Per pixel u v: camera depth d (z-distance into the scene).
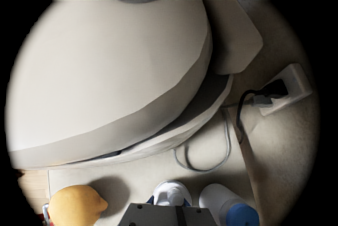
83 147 0.070
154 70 0.070
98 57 0.072
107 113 0.065
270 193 0.263
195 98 0.119
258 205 0.309
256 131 0.288
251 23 0.099
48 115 0.063
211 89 0.121
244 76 0.293
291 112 0.194
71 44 0.076
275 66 0.207
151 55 0.073
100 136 0.068
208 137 0.278
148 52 0.073
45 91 0.066
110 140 0.072
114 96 0.066
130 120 0.069
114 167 0.262
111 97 0.066
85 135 0.065
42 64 0.072
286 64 0.185
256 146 0.295
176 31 0.078
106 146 0.075
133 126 0.072
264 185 0.282
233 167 0.261
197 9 0.087
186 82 0.076
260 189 0.297
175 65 0.073
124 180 0.255
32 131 0.061
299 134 0.184
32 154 0.065
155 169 0.261
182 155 0.268
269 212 0.267
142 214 0.140
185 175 0.258
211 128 0.284
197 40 0.079
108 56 0.073
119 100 0.066
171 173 0.259
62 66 0.071
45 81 0.068
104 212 0.238
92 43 0.075
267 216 0.274
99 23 0.080
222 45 0.100
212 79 0.124
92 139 0.068
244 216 0.142
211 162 0.264
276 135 0.233
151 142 0.112
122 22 0.080
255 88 0.267
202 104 0.117
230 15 0.100
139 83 0.068
